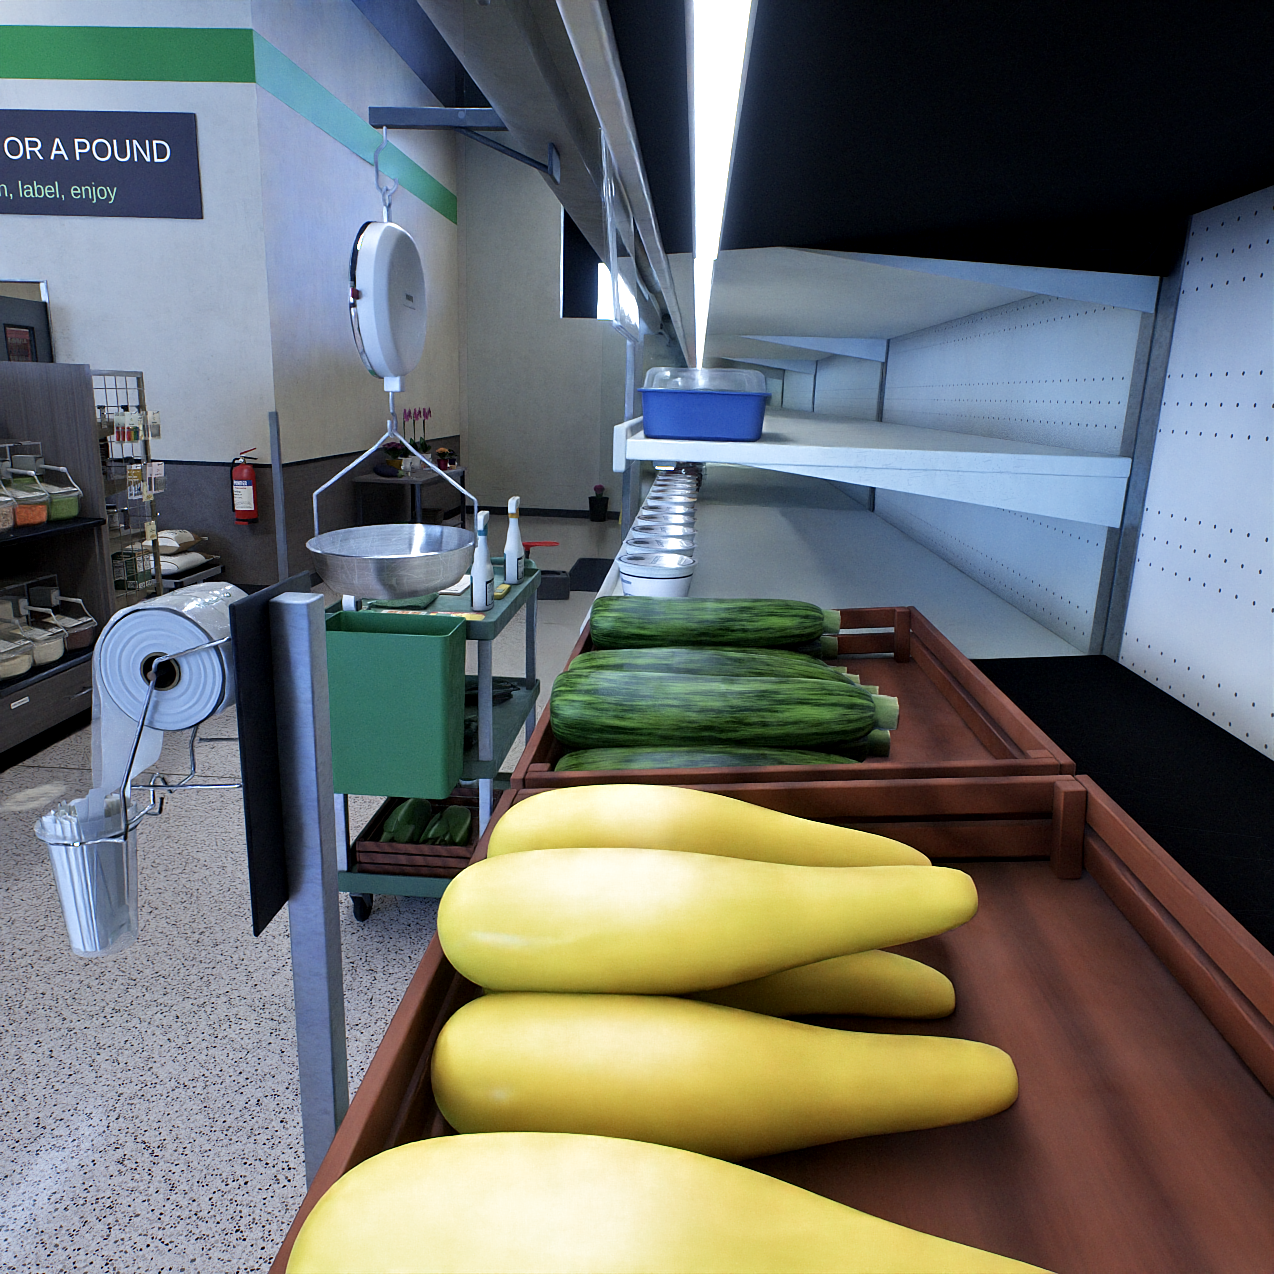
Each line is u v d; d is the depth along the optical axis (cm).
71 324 633.2
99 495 409.5
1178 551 75.3
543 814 39.2
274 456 646.2
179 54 587.9
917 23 32.2
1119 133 48.6
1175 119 46.5
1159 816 55.0
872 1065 29.8
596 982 31.5
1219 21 33.6
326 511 736.1
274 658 90.8
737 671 61.5
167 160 601.7
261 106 598.9
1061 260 78.8
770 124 43.4
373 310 131.8
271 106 612.5
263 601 88.6
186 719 89.2
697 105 36.8
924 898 32.1
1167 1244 27.2
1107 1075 33.8
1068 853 46.8
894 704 56.2
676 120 42.0
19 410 401.5
